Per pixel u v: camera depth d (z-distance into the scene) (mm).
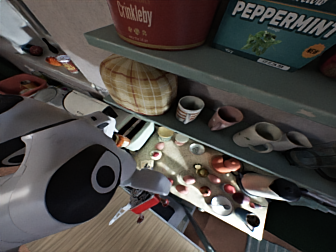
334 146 267
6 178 108
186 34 157
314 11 115
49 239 499
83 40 439
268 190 526
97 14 319
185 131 401
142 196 331
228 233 1233
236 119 355
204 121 429
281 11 125
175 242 521
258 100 154
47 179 95
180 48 174
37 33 855
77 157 123
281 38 142
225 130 415
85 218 103
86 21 356
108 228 530
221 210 623
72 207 94
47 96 922
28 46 862
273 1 122
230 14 146
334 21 115
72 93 796
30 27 826
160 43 163
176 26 144
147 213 568
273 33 141
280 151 386
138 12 134
